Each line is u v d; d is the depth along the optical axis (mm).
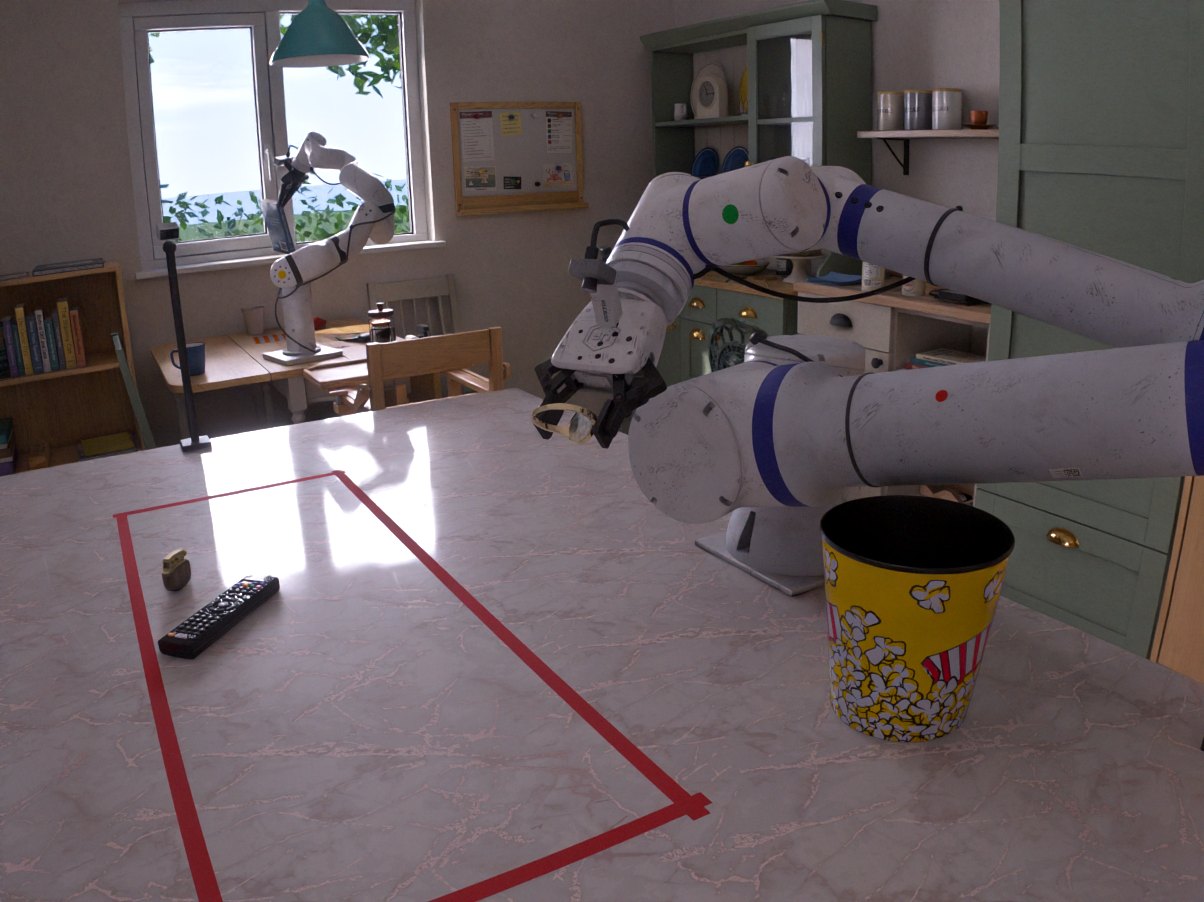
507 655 1027
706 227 974
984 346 3003
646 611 1120
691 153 4187
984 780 769
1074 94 2053
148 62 3179
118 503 1540
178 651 1018
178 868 686
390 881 683
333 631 1088
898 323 2838
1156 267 1964
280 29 3408
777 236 932
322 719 905
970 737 833
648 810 763
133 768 815
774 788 783
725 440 971
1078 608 2316
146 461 1777
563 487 1562
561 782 804
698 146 4159
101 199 3140
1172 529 2032
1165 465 709
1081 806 718
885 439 872
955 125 2846
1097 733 817
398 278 3812
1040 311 893
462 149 3802
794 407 934
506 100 3854
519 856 711
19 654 1020
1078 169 2086
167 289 3347
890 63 3140
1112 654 954
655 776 808
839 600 832
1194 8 1718
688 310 3747
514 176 3952
